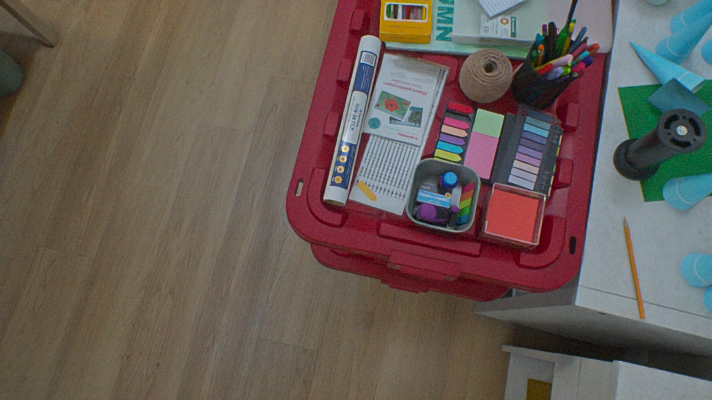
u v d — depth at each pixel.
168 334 1.480
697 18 0.837
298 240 1.548
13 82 1.654
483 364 1.454
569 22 0.732
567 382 0.922
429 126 0.837
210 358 1.462
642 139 0.755
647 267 0.783
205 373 1.452
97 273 1.526
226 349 1.468
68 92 1.679
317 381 1.445
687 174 0.819
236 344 1.472
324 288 1.511
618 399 0.739
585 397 0.839
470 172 0.770
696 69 0.868
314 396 1.435
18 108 1.665
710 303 0.757
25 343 1.475
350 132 0.794
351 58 0.866
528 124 0.816
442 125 0.828
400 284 1.125
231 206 1.577
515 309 1.077
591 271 0.782
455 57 0.876
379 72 0.856
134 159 1.618
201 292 1.510
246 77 1.689
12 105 1.668
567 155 0.815
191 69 1.698
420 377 1.446
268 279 1.519
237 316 1.492
